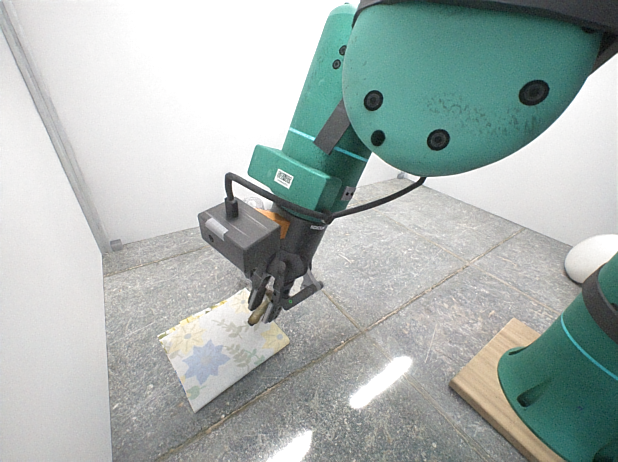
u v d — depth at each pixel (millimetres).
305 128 259
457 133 110
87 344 311
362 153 267
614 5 86
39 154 350
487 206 852
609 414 262
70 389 234
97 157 490
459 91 107
